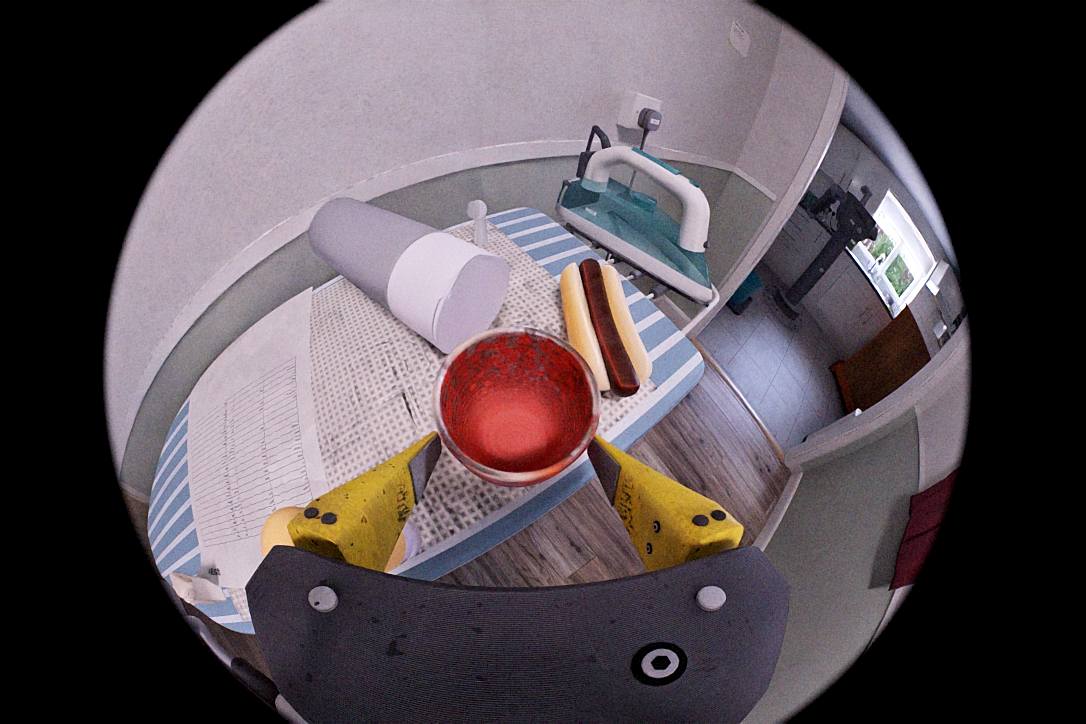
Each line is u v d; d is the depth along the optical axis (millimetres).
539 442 203
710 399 1249
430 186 320
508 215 368
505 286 199
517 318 270
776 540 754
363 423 202
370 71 118
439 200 349
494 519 181
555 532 909
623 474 93
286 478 164
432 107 212
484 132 287
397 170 262
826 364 1562
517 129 307
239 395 188
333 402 207
